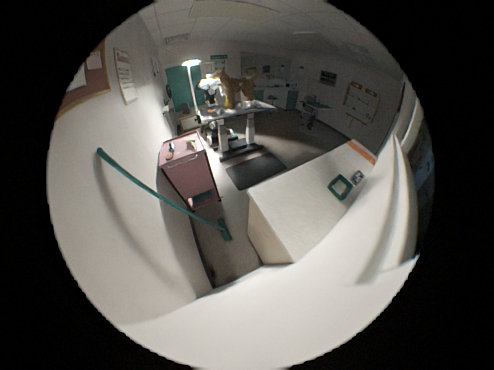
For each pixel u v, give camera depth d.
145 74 0.767
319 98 2.979
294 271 0.253
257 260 1.024
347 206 0.459
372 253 0.071
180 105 2.807
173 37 1.086
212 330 0.088
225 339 0.058
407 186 0.090
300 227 0.423
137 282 0.194
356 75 1.454
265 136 2.629
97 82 0.135
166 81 2.159
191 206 1.371
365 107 1.737
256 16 0.715
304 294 0.109
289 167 1.912
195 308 0.254
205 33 1.328
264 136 2.629
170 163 0.809
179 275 0.464
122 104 0.393
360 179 0.569
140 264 0.262
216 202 1.504
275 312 0.099
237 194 1.583
